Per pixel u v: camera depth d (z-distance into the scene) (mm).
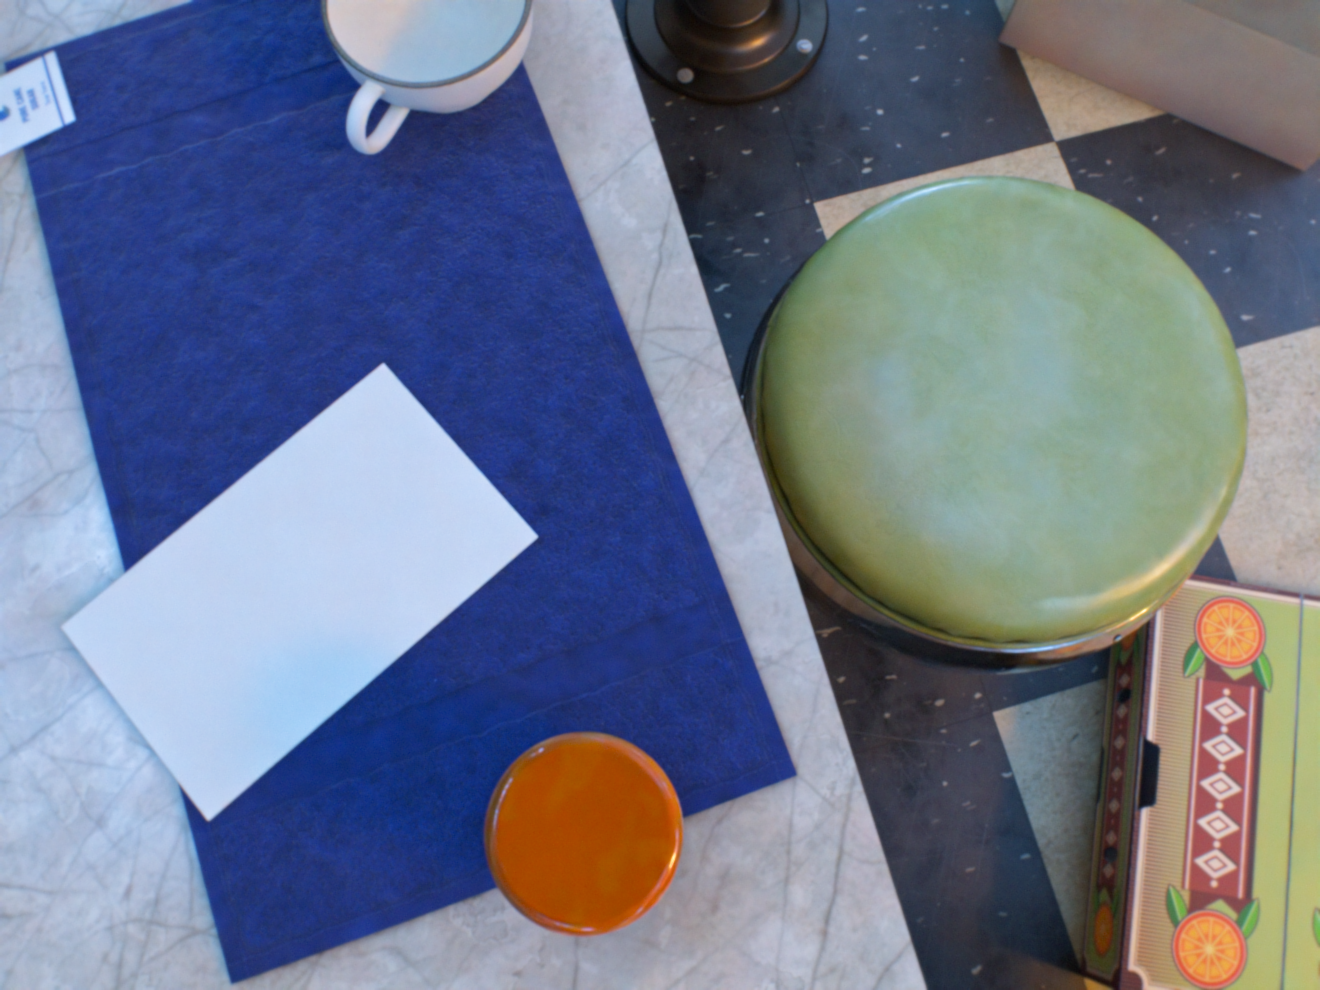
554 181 525
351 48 511
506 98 536
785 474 858
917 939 1161
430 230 519
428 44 535
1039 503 834
